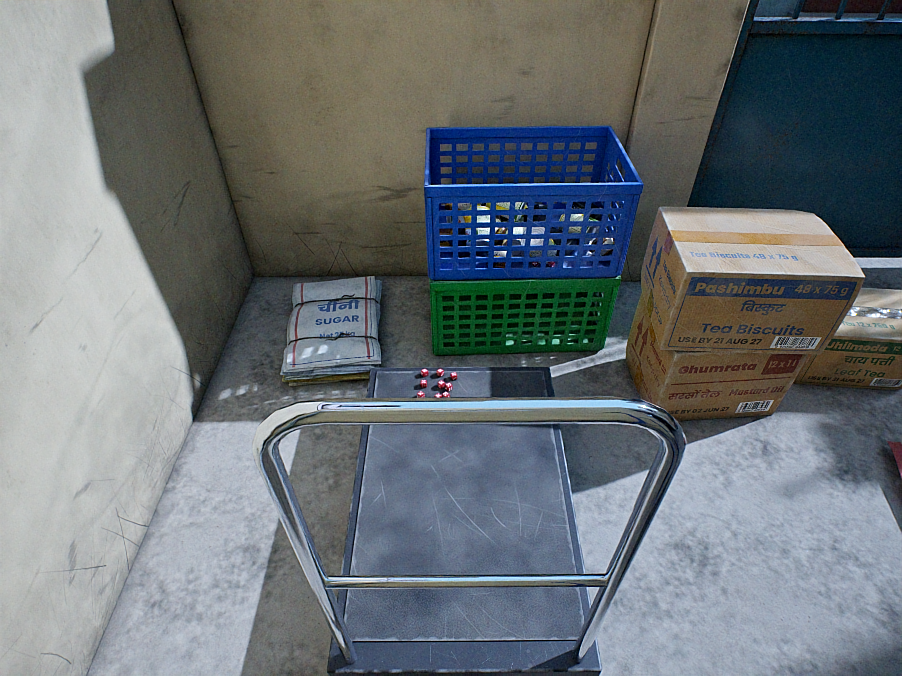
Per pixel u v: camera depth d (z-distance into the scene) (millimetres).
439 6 1477
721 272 1231
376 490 1227
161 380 1410
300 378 1654
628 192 1393
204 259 1658
